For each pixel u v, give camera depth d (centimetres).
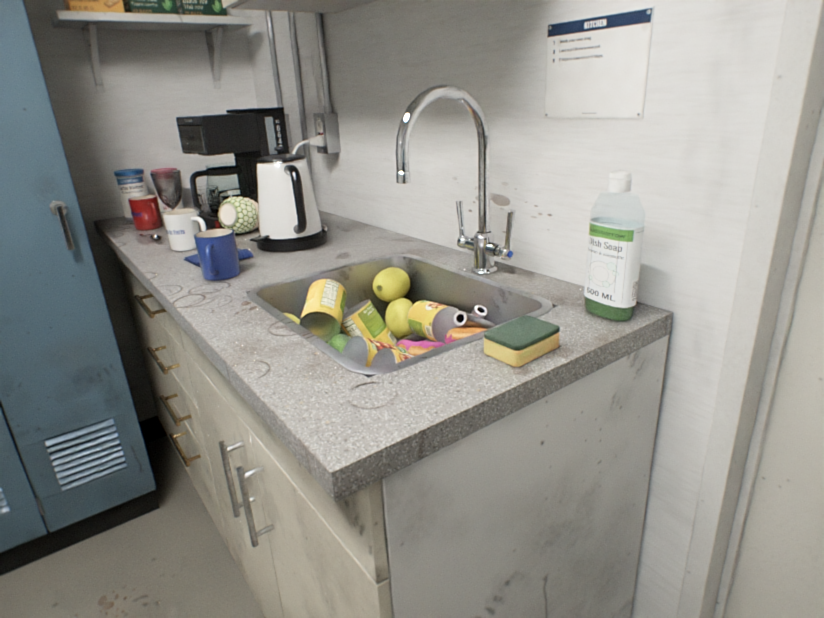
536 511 78.8
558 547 85.6
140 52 180.3
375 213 156.8
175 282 114.5
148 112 186.3
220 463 125.8
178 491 188.3
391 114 138.3
